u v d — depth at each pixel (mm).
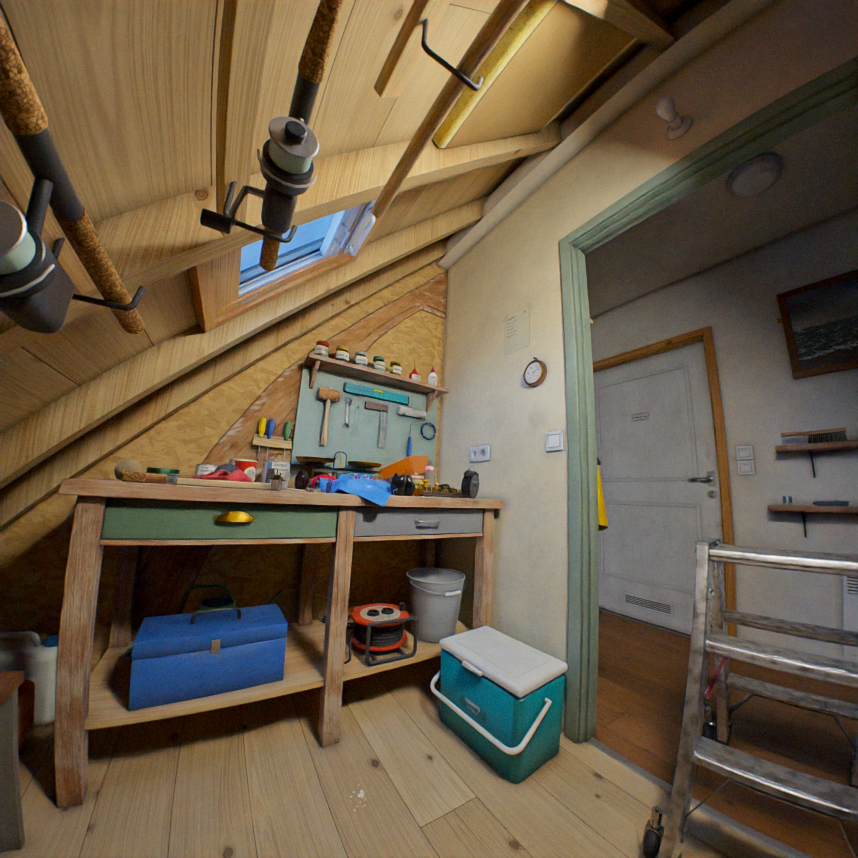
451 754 978
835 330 1436
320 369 1659
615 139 1207
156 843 591
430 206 1425
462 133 869
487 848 669
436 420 2026
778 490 1602
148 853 563
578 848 659
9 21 182
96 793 678
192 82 365
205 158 491
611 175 1213
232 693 901
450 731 1086
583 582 1120
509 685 922
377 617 1263
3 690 503
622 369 2534
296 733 1026
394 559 1795
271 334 1471
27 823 538
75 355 690
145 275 504
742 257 1842
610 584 2384
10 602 959
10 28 187
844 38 551
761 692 841
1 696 491
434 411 2026
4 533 976
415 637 1220
